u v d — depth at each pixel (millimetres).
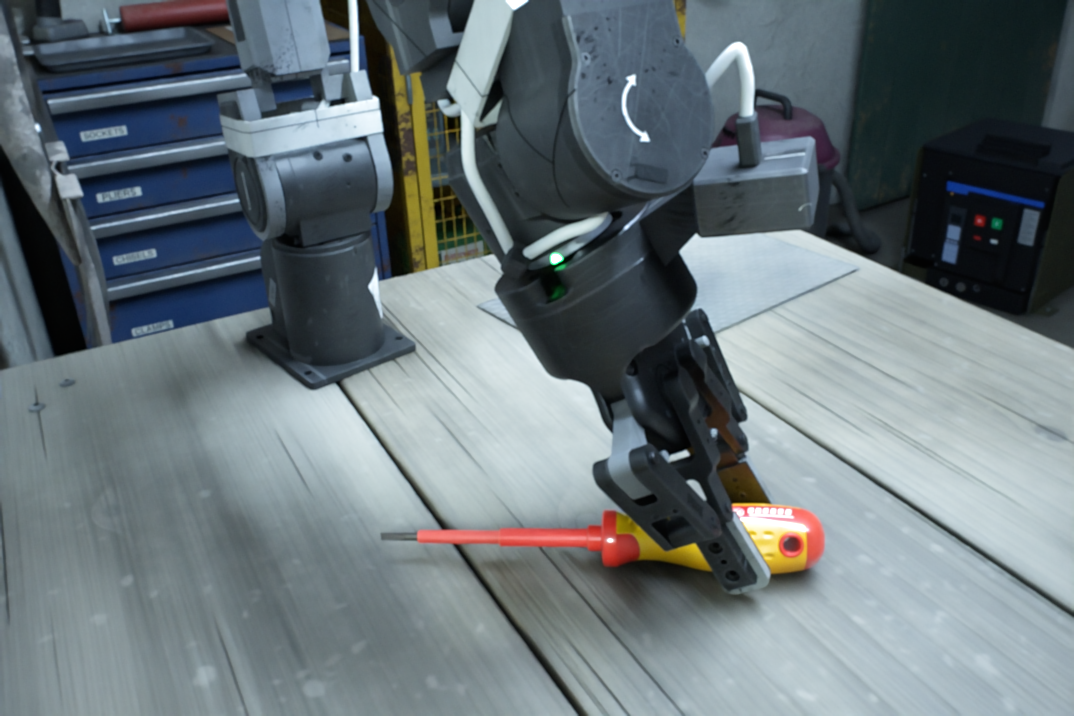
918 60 3233
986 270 2667
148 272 1960
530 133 327
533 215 362
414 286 755
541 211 358
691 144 326
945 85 3359
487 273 772
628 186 313
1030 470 512
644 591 442
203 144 1881
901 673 394
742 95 346
